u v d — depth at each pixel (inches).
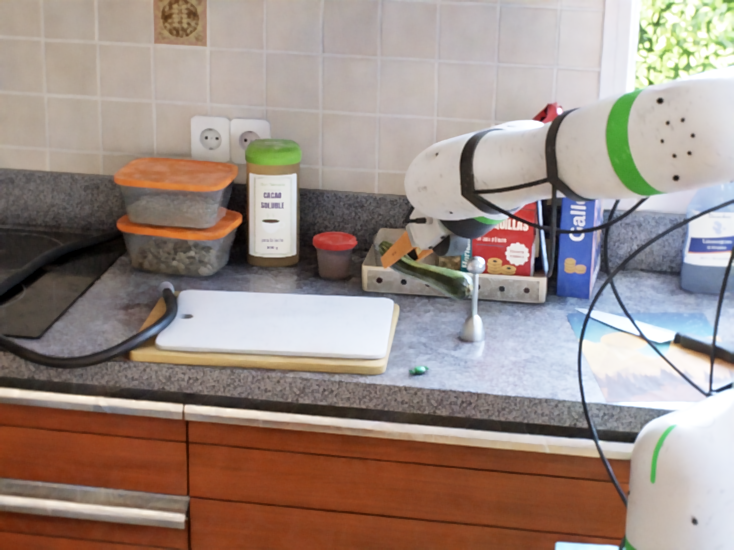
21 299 107.34
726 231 109.83
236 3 115.26
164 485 101.42
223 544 102.01
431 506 98.80
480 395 95.19
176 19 116.33
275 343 99.03
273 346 98.58
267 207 113.19
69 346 100.42
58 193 121.11
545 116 110.94
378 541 100.13
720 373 98.27
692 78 73.81
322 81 116.03
